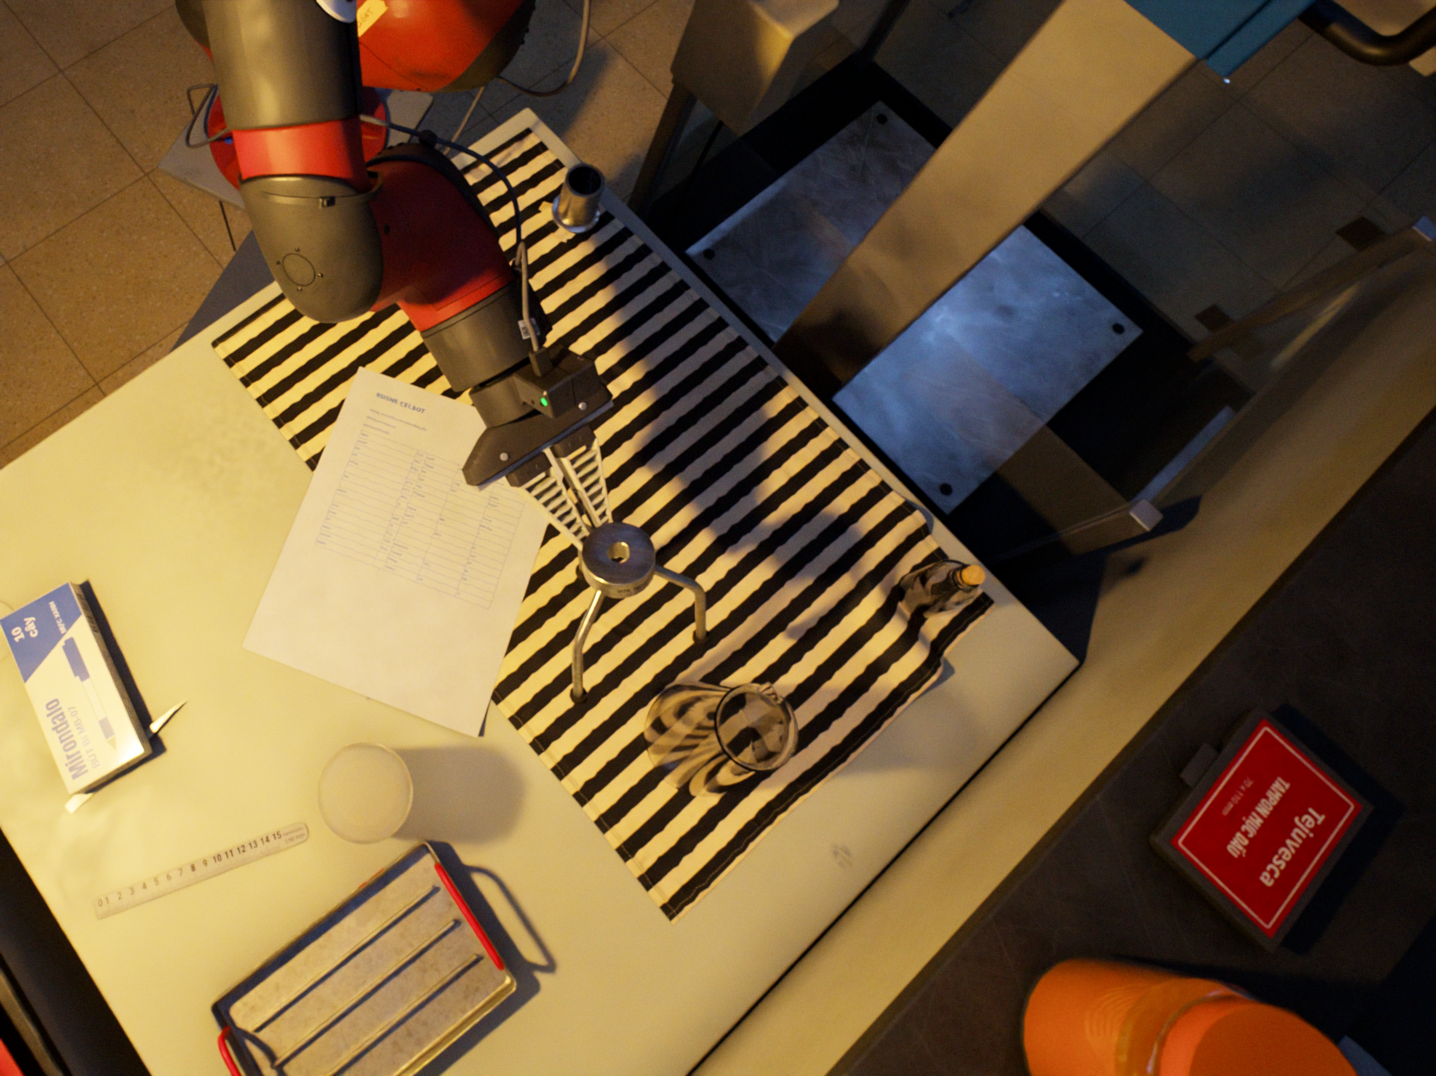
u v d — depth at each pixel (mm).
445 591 930
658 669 910
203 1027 805
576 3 2157
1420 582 671
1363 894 603
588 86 2082
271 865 848
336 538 946
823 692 906
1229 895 588
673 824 865
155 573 932
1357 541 680
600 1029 810
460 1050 803
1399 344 1023
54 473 964
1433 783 626
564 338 1024
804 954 840
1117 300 1470
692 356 1020
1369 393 970
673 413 998
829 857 859
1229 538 922
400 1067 795
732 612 930
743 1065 755
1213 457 1157
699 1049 807
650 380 1010
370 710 893
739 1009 817
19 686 894
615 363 1016
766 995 827
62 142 2007
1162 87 623
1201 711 638
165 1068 795
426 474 969
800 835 864
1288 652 653
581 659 761
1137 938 592
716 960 829
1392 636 658
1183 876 600
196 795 866
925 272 877
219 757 877
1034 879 602
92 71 2069
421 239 692
